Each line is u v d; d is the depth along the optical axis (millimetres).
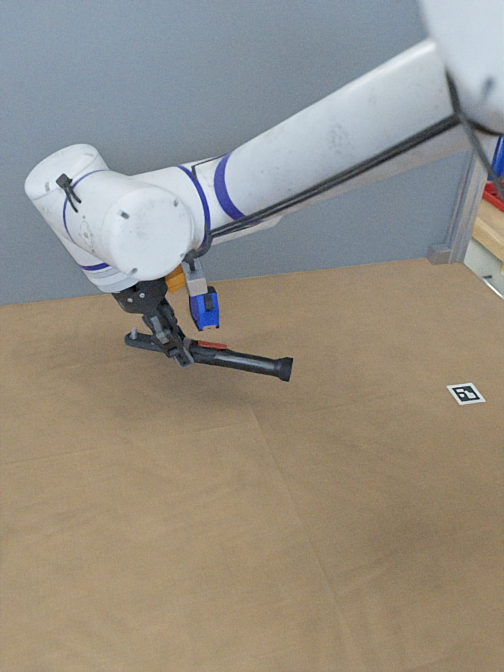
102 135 1153
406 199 1426
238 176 677
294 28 1142
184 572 833
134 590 809
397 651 764
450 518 925
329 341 1251
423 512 931
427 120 469
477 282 1460
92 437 1015
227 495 937
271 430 1048
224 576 832
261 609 798
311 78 1204
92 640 756
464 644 775
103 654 743
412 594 825
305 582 831
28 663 731
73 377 1127
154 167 1216
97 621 775
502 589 838
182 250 709
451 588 835
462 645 774
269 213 630
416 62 466
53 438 1009
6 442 997
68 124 1125
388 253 1500
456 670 750
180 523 894
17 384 1105
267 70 1171
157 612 788
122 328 1250
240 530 890
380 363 1204
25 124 1105
